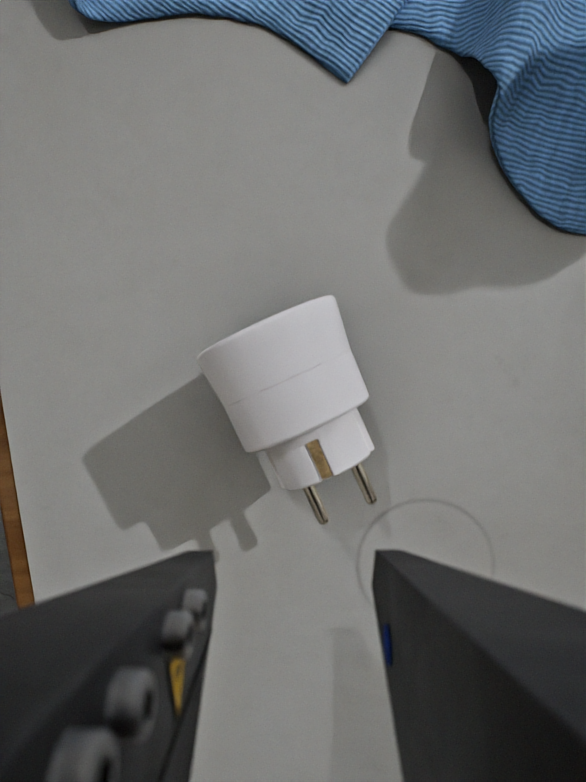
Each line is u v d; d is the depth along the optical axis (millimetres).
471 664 51
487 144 230
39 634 53
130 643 54
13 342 252
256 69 234
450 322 237
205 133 238
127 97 239
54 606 64
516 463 241
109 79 238
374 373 242
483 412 240
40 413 255
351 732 258
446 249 235
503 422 240
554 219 227
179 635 67
